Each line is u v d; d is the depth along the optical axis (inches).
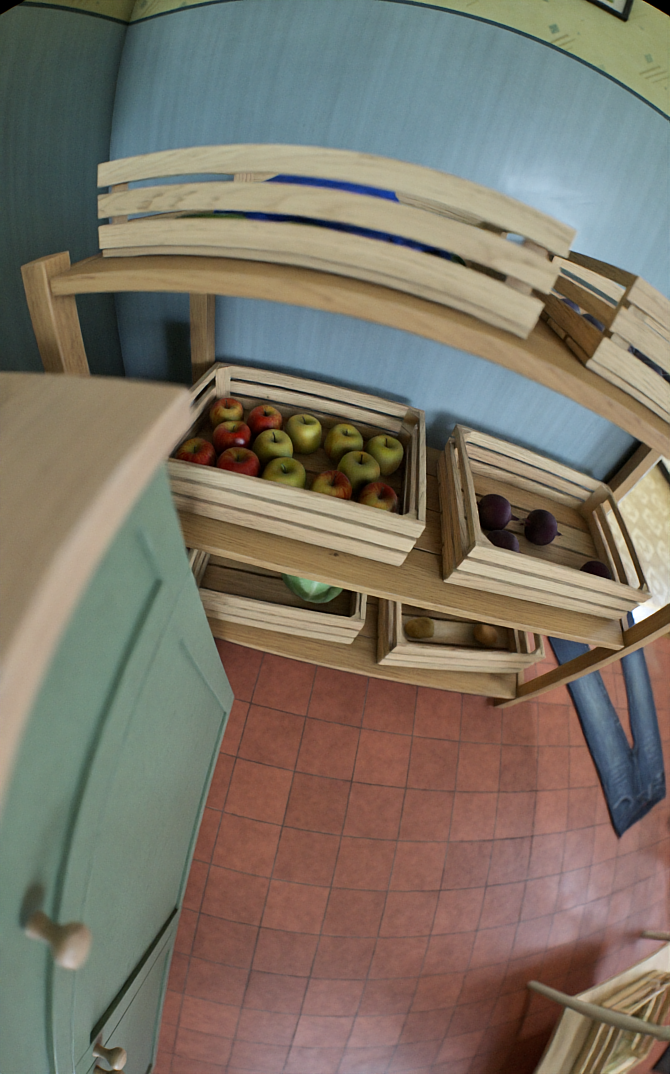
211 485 18.96
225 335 24.85
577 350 10.46
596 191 10.11
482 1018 13.19
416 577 21.69
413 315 8.51
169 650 11.41
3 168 5.16
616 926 19.40
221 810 27.36
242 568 37.05
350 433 24.53
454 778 32.78
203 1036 9.92
